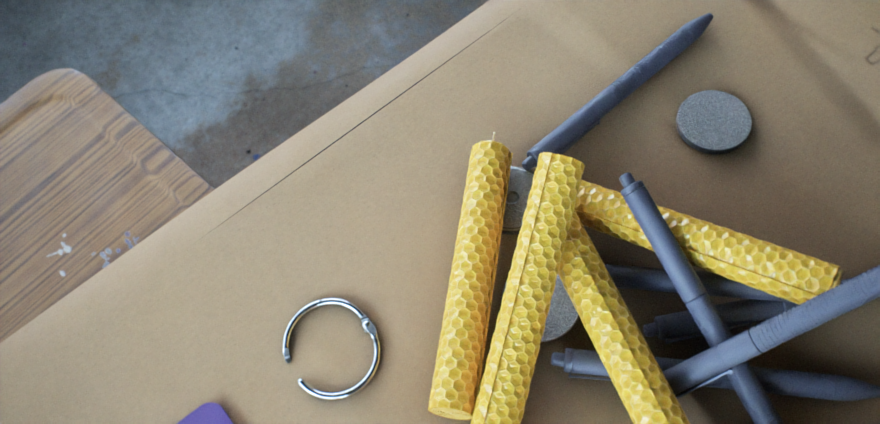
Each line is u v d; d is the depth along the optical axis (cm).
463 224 41.7
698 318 37.6
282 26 172.7
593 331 37.6
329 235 44.9
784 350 39.3
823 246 41.5
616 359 36.6
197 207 48.0
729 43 48.0
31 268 75.8
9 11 183.2
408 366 40.9
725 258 38.0
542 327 37.6
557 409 39.2
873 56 46.5
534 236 37.8
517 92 47.9
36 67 174.6
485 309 40.0
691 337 39.4
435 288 42.7
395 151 46.9
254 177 47.9
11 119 84.1
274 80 166.2
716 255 38.3
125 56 173.4
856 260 41.0
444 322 39.8
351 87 163.3
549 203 37.8
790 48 47.3
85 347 43.3
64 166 80.8
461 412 37.9
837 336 39.4
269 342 42.3
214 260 44.9
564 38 49.4
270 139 159.6
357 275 43.6
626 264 42.2
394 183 45.9
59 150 81.8
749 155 44.4
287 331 42.1
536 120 46.9
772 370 38.0
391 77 50.5
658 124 45.9
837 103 45.3
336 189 46.2
